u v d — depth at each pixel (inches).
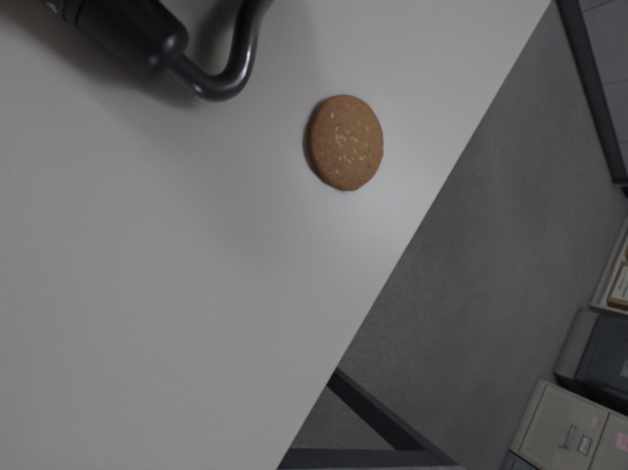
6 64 4.10
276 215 6.30
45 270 4.54
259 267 6.24
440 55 8.16
